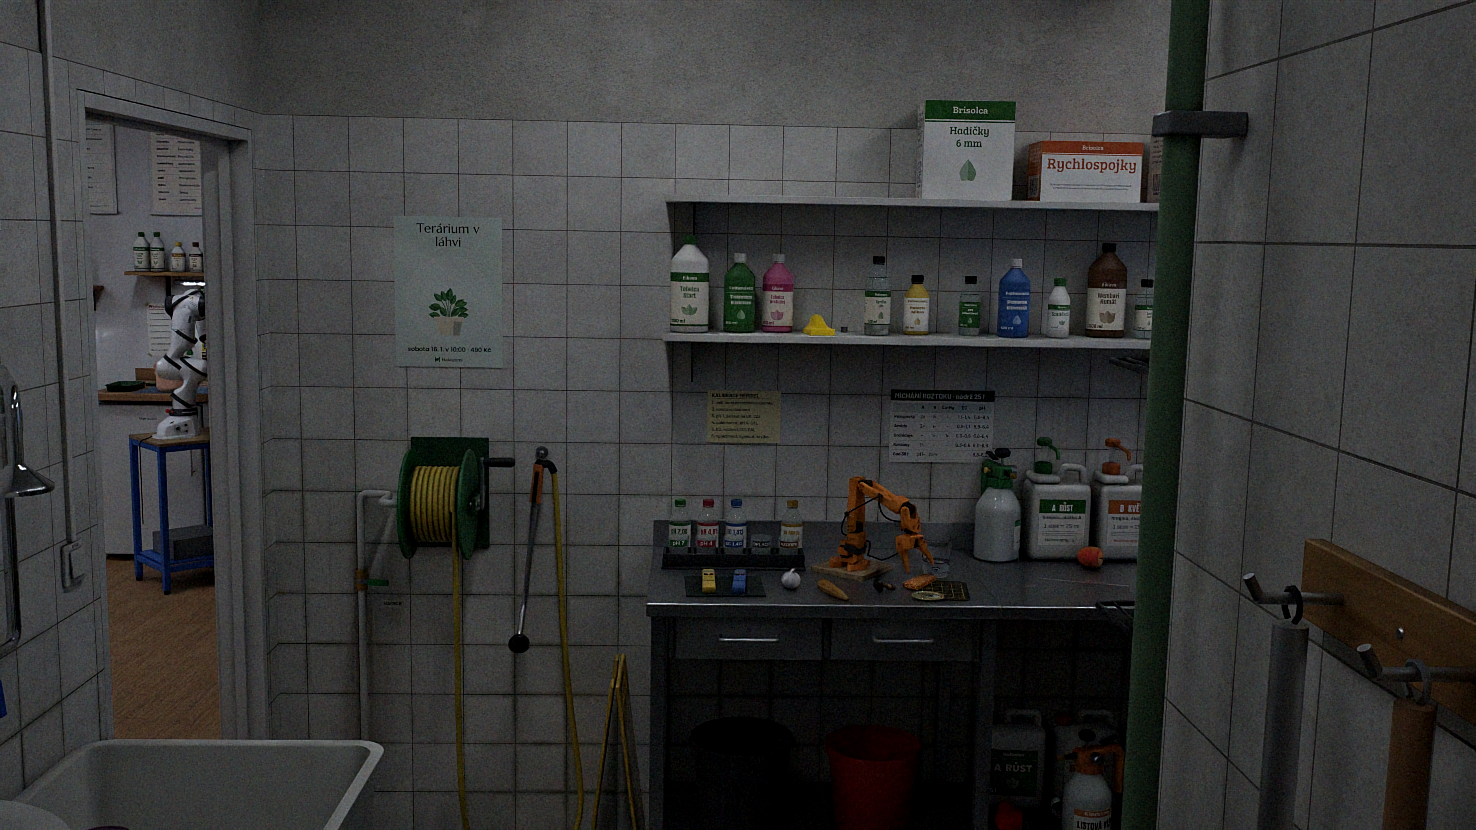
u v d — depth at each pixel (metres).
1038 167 3.516
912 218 3.682
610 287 3.678
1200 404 1.222
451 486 3.485
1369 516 0.915
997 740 3.688
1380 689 0.897
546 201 3.640
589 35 3.589
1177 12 1.121
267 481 3.661
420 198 3.626
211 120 3.217
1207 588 1.199
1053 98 3.656
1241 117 1.122
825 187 3.662
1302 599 0.918
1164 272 1.149
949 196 3.486
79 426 2.531
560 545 3.713
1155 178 3.598
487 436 3.722
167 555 6.349
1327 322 0.980
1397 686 0.876
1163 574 1.181
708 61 3.609
